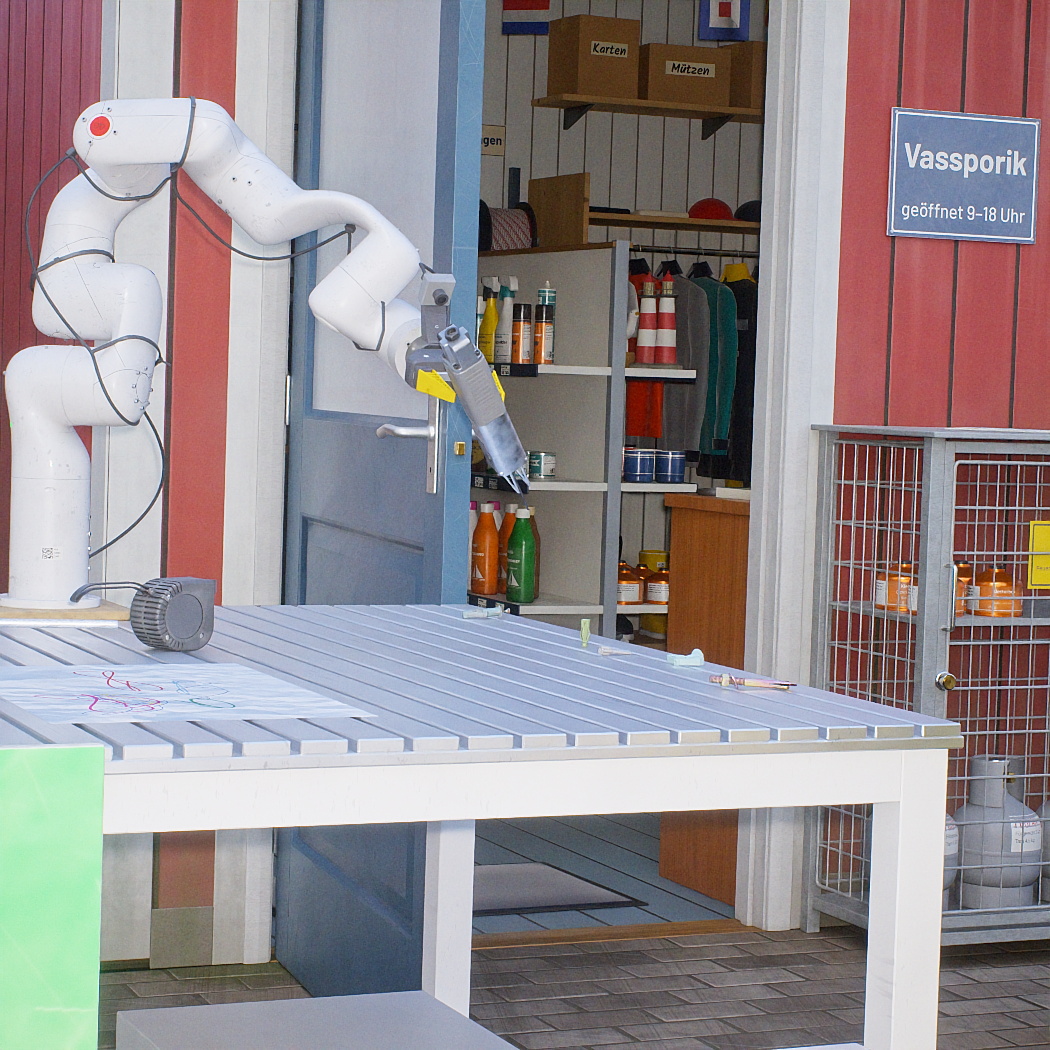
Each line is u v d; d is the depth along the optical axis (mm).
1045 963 5180
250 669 2702
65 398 3152
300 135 4859
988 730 5061
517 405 7671
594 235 10282
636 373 7113
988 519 5549
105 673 2626
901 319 5434
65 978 842
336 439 4563
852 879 5424
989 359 5526
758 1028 4578
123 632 3032
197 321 4832
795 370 5326
